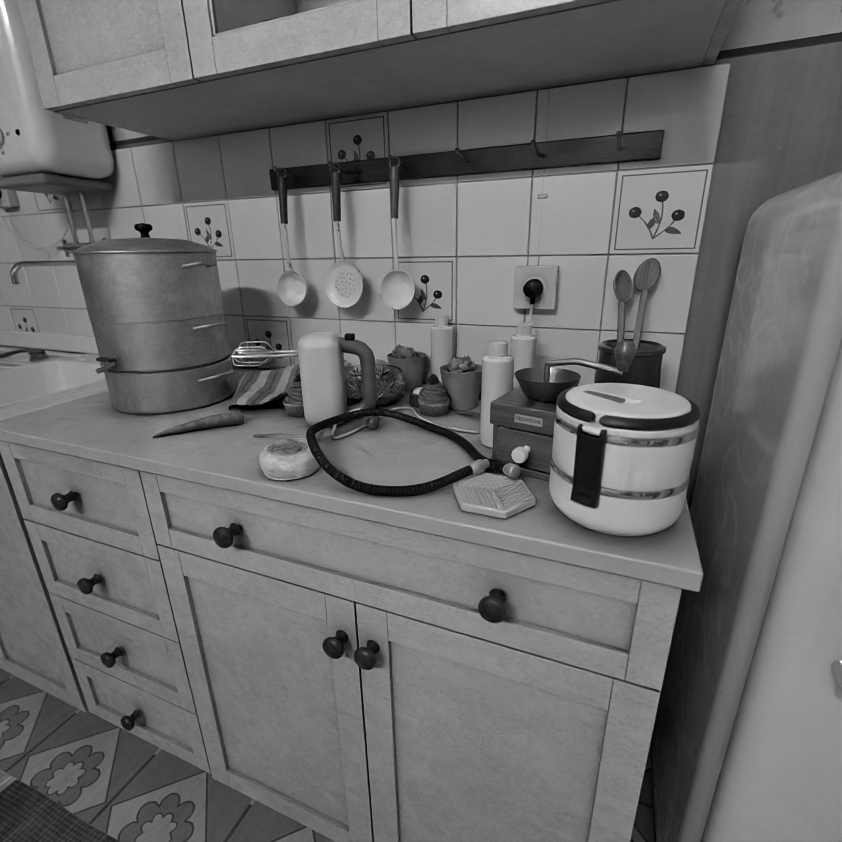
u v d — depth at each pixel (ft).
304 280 3.659
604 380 2.708
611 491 1.605
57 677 3.923
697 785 2.118
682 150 2.664
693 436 1.574
